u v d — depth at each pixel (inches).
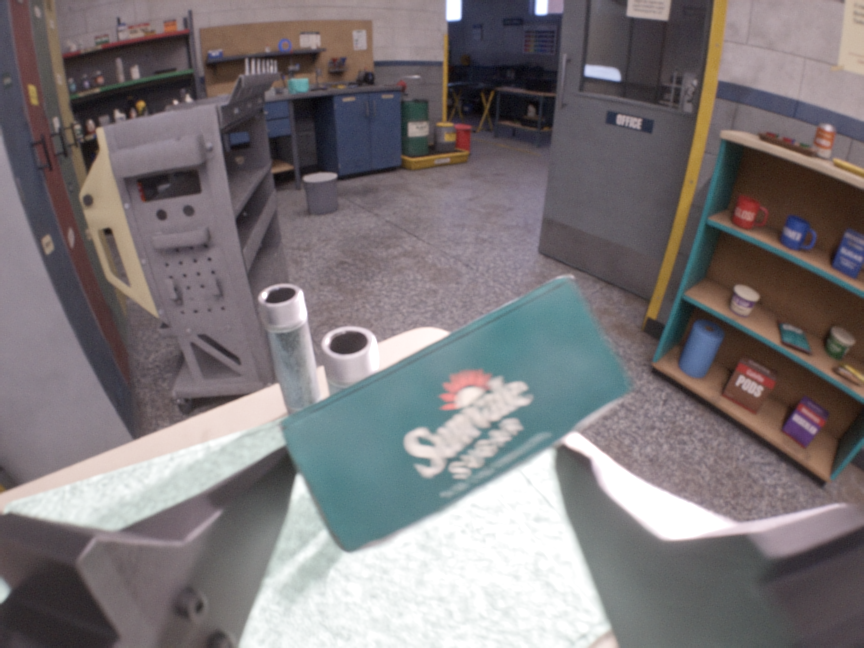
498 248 102.98
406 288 85.90
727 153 43.20
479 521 13.56
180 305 45.70
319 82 150.39
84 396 38.26
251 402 18.46
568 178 86.29
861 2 25.20
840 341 39.26
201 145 35.39
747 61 41.55
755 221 48.52
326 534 13.06
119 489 13.70
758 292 51.98
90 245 53.94
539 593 11.26
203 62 121.46
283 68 139.40
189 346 49.07
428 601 11.19
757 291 52.08
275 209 66.30
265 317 14.20
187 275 43.81
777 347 43.77
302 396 16.22
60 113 45.66
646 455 49.73
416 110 161.75
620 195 78.46
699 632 2.03
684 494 44.12
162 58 113.15
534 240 107.83
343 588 11.48
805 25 32.66
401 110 162.63
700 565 2.15
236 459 15.52
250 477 3.69
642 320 76.45
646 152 70.45
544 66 298.08
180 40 113.50
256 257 66.55
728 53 43.26
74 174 51.41
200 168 37.64
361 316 77.23
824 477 40.03
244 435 16.60
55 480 13.66
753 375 49.36
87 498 13.10
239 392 52.72
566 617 10.52
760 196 47.31
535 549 12.57
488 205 131.28
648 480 46.43
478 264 95.31
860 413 40.63
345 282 88.08
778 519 2.02
